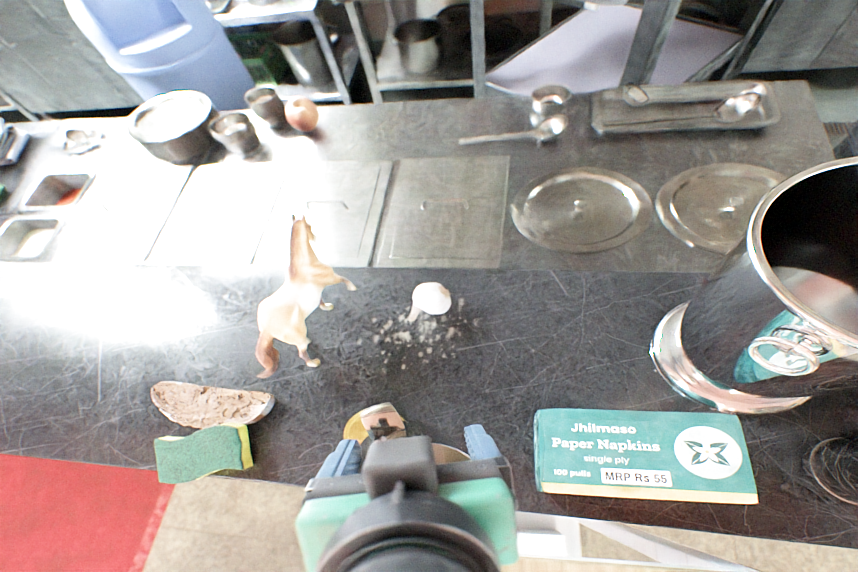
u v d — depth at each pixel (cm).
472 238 78.9
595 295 54.6
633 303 53.4
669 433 40.5
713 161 80.3
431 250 79.0
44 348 63.1
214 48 153.2
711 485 38.0
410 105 100.0
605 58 129.7
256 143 98.7
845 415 44.4
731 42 125.2
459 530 11.6
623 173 82.0
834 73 203.0
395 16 237.3
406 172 89.3
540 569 38.5
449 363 53.1
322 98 222.5
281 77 233.0
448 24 213.0
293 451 50.8
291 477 49.4
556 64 131.7
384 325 56.9
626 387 48.8
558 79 128.3
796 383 33.6
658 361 47.9
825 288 42.2
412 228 82.0
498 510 14.1
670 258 72.2
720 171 78.5
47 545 152.0
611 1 87.8
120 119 114.0
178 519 150.2
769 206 29.6
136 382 58.2
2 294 69.4
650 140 84.8
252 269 64.5
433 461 14.6
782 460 43.3
